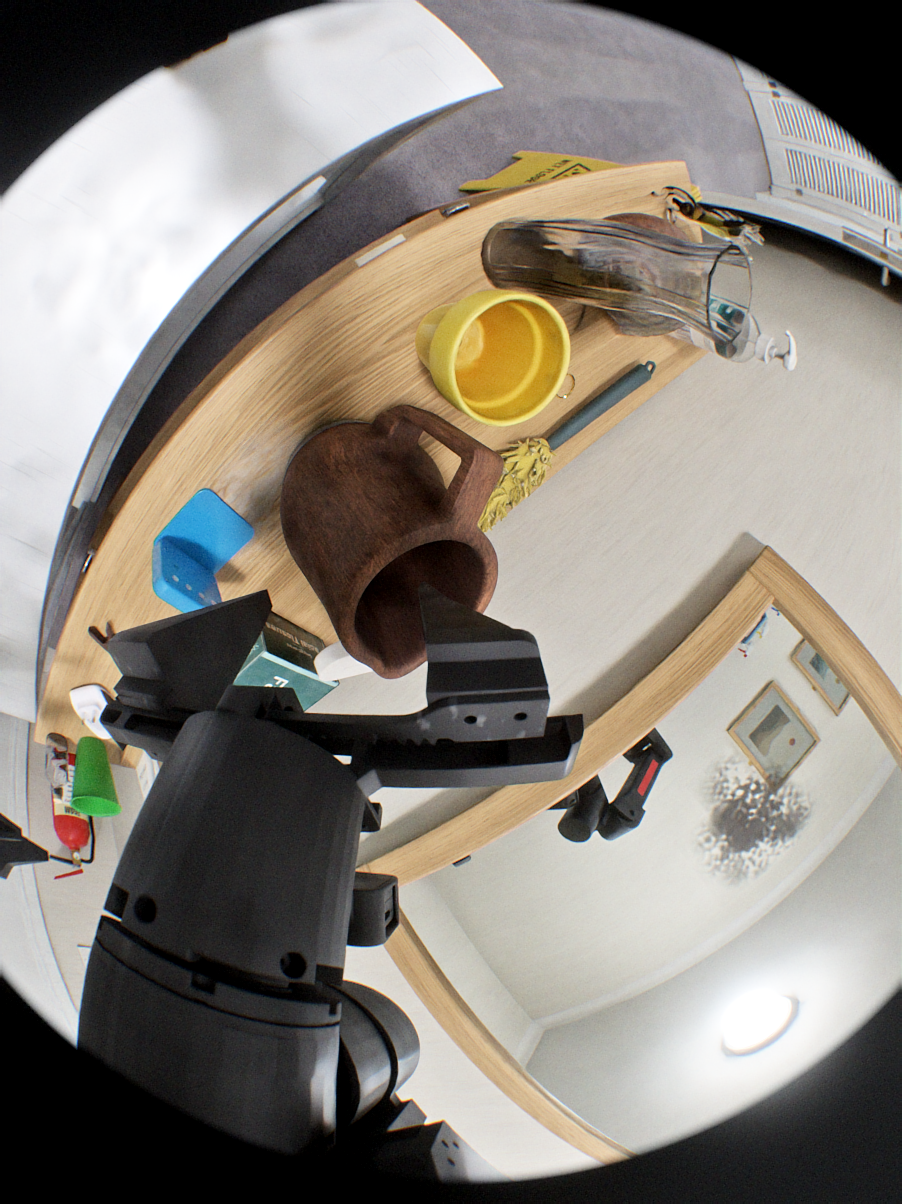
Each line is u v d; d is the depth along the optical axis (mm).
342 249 670
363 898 98
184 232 131
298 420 270
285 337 217
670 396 467
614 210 225
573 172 479
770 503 342
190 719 75
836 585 268
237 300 637
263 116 78
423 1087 155
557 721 101
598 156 606
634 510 424
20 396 119
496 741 96
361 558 185
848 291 344
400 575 306
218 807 54
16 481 155
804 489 322
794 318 406
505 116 443
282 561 353
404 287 230
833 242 395
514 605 443
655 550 392
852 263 347
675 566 374
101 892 458
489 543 221
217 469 257
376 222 646
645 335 317
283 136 103
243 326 697
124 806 672
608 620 386
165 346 525
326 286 599
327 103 89
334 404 277
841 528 281
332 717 90
